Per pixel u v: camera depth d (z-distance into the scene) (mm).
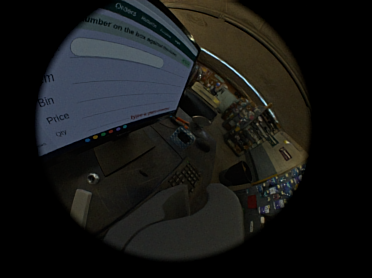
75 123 76
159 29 89
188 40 149
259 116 1936
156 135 337
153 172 228
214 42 1606
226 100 6171
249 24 385
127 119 172
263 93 1869
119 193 139
